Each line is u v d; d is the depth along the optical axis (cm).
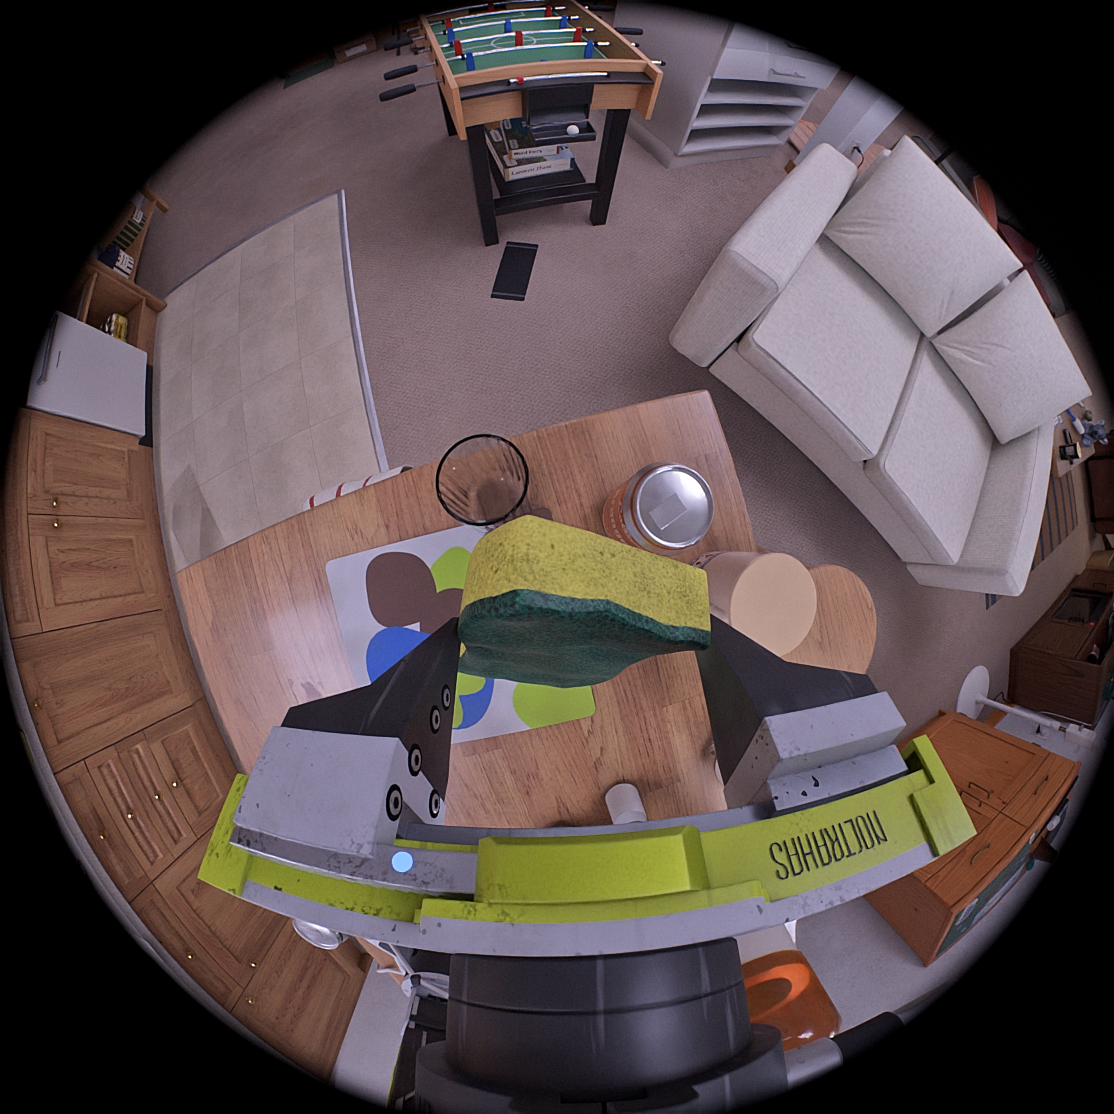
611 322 128.3
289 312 120.1
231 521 123.3
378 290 122.3
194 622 35.3
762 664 9.9
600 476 37.2
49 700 48.1
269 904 5.2
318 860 5.7
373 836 6.1
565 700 37.9
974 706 144.8
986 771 93.8
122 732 73.3
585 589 9.9
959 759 109.5
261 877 5.7
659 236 127.3
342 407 124.3
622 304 128.2
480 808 38.3
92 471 78.6
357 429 125.1
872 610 69.8
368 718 8.7
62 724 50.3
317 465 124.8
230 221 112.7
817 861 5.9
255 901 5.2
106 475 85.9
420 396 126.0
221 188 109.2
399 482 36.2
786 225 65.8
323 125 111.3
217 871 5.4
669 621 10.9
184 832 81.0
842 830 6.3
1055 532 150.5
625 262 127.2
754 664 10.0
